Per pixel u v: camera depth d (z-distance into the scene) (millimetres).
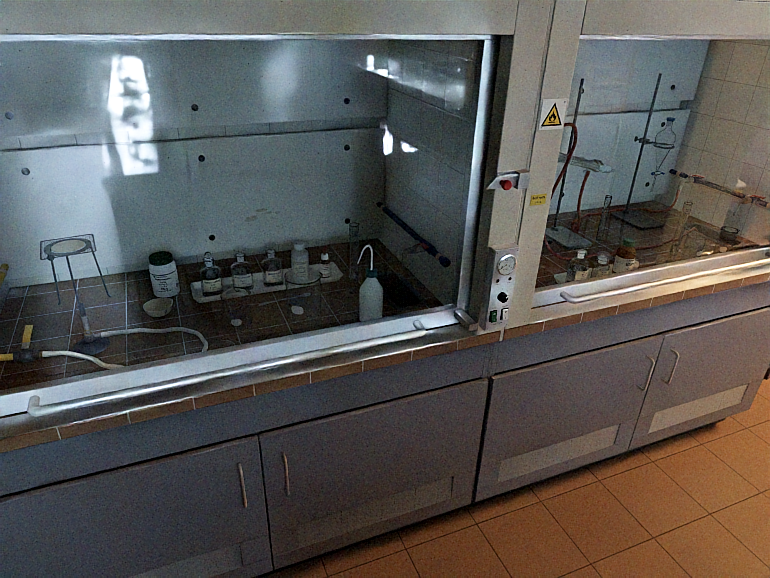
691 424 2460
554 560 2016
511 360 1832
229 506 1619
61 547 1456
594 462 2425
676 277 1923
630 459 2466
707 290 2008
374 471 1792
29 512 1371
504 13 1232
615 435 2259
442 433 1836
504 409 1904
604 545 2077
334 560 1990
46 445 1328
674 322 2089
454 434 1862
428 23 1177
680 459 2475
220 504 1602
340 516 1835
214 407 1464
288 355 1455
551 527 2140
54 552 1455
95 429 1314
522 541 2082
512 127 1376
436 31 1192
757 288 2201
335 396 1609
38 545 1426
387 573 1952
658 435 2392
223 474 1555
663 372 2180
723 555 2054
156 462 1455
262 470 1621
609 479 2361
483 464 2002
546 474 2192
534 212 1528
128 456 1431
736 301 2186
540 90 1360
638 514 2205
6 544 1387
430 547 2048
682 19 1423
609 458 2458
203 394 1385
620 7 1338
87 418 1295
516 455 2055
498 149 1395
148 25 987
